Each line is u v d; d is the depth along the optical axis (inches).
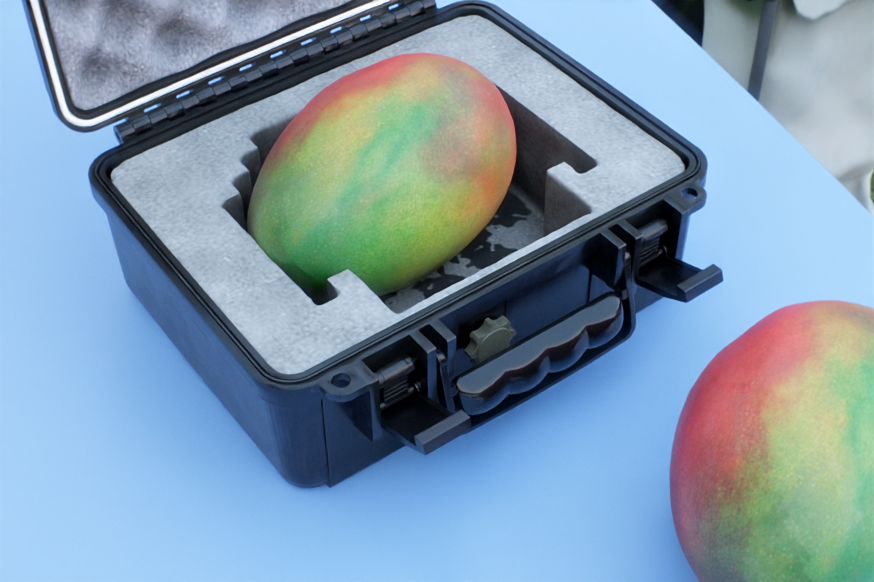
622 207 21.26
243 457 21.16
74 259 24.45
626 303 21.44
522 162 24.17
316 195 20.25
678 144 22.37
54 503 20.50
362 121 20.65
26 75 28.70
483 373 20.13
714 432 17.77
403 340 19.40
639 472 20.82
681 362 22.43
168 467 21.02
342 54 24.37
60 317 23.40
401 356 19.80
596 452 21.12
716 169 25.95
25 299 23.73
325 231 20.16
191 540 20.02
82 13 21.85
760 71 52.85
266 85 23.70
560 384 22.14
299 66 24.11
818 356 17.43
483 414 20.59
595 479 20.75
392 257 20.77
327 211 20.17
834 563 16.16
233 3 23.60
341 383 19.10
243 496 20.61
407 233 20.68
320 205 20.19
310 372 18.91
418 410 19.66
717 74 28.18
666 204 21.38
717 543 17.16
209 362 21.07
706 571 17.48
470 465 20.99
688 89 27.80
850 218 24.91
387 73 21.34
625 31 29.34
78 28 21.77
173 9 22.63
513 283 20.23
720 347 22.65
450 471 20.92
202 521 20.27
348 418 19.84
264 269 20.55
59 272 24.22
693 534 17.69
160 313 22.38
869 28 55.90
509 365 20.29
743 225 24.80
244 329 19.65
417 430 19.23
